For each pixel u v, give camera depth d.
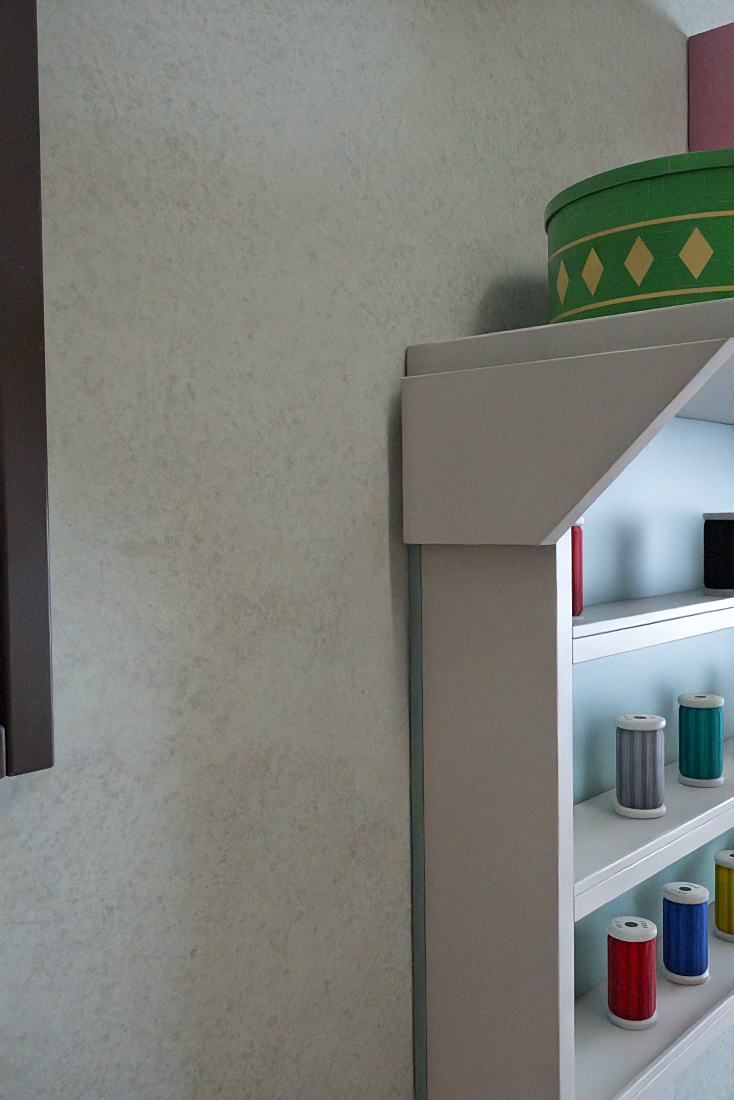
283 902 0.459
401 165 0.514
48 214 0.367
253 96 0.439
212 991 0.429
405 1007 0.525
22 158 0.341
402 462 0.503
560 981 0.473
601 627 0.497
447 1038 0.516
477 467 0.474
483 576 0.491
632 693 0.689
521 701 0.480
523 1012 0.485
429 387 0.490
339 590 0.484
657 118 0.724
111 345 0.388
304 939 0.470
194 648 0.419
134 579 0.397
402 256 0.516
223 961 0.433
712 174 0.458
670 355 0.412
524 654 0.478
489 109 0.571
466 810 0.503
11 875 0.360
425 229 0.529
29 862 0.365
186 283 0.414
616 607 0.629
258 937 0.448
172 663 0.411
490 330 0.574
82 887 0.382
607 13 0.669
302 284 0.463
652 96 0.718
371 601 0.502
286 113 0.454
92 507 0.382
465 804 0.503
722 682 0.802
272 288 0.449
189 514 0.417
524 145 0.597
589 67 0.652
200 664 0.422
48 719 0.352
